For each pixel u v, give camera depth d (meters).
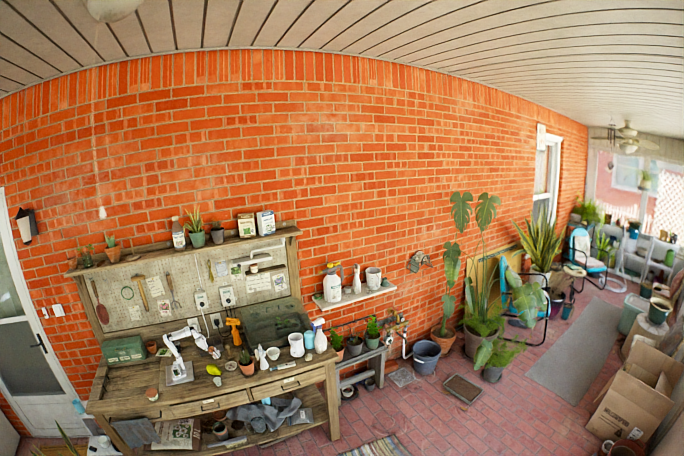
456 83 2.300
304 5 1.036
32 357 1.169
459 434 1.797
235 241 1.658
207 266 1.698
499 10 0.938
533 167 3.223
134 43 1.026
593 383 1.874
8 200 0.961
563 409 1.734
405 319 2.682
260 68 1.576
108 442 1.283
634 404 1.083
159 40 1.095
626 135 2.623
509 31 1.143
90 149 1.220
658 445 0.787
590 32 0.841
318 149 1.891
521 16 0.938
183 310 1.679
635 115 2.143
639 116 2.114
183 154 1.508
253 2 0.946
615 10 0.560
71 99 1.069
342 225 2.116
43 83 0.926
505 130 2.773
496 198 2.232
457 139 2.449
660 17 0.405
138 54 1.178
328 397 1.705
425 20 1.189
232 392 1.375
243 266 1.809
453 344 2.903
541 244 3.099
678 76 0.738
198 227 1.565
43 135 1.024
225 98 1.534
